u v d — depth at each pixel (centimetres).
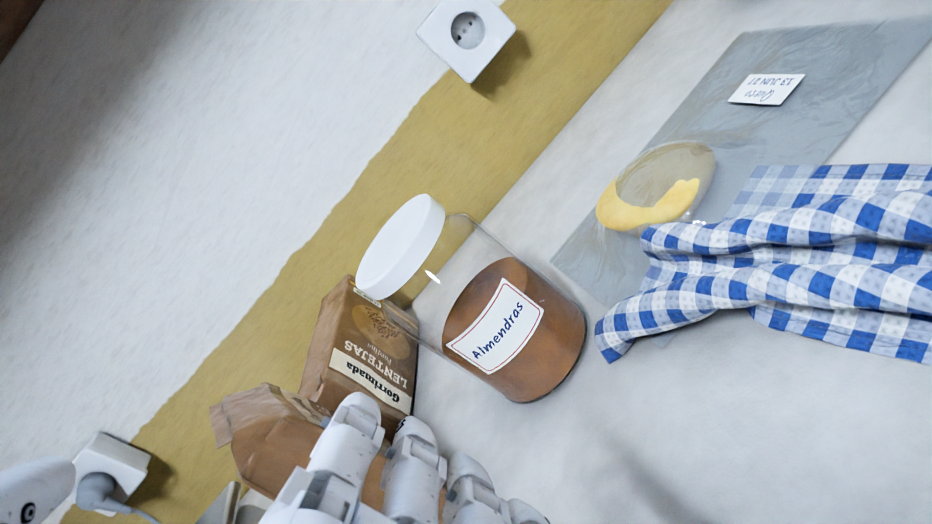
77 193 64.6
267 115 66.3
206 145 65.9
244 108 65.4
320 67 65.7
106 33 59.6
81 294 68.7
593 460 37.9
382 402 57.2
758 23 53.8
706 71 55.8
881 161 34.6
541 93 73.0
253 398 41.5
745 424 31.3
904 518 23.6
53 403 72.7
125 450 75.4
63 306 68.7
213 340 74.8
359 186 71.9
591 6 70.5
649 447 35.2
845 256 32.2
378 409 17.2
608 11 71.2
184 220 68.4
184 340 73.8
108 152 63.7
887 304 26.6
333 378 54.2
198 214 68.5
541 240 60.9
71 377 72.1
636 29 72.9
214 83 63.7
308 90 66.3
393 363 61.9
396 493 13.1
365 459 13.4
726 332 35.9
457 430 51.9
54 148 62.3
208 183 67.5
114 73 61.1
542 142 75.5
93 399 73.8
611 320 40.7
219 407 42.4
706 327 37.3
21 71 59.0
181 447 79.3
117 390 74.1
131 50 60.7
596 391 41.5
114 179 64.9
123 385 74.1
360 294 65.8
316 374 56.6
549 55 71.5
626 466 35.7
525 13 69.0
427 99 70.0
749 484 29.3
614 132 62.7
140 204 66.6
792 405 30.0
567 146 69.7
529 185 71.5
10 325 68.1
